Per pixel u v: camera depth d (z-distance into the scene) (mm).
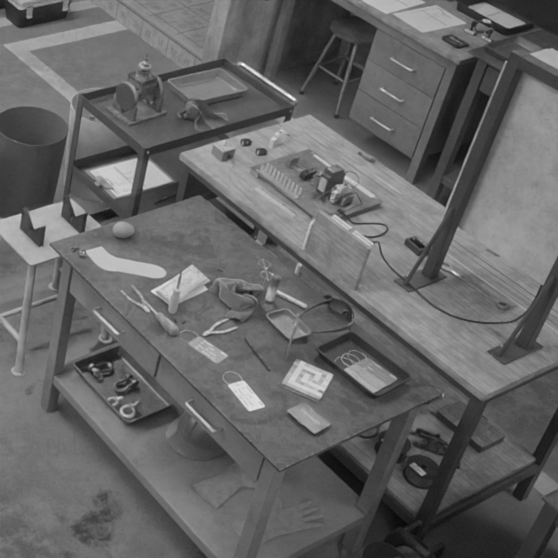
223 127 4967
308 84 7105
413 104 6193
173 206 4549
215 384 3791
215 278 4224
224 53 6829
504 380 3867
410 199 4648
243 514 4171
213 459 4359
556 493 3864
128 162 5360
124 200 5127
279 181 4566
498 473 4438
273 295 4084
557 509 3811
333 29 6675
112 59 7100
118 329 4138
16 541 4222
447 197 6287
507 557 4419
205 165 4689
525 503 4638
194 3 7488
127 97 4936
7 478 4444
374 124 6441
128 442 4379
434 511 4181
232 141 4852
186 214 4516
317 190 4576
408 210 4586
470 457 4487
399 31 6149
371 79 6378
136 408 4481
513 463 4487
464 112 5896
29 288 4702
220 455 4369
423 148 6208
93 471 4517
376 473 4127
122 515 4365
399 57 6189
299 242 4346
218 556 4015
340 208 4489
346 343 4018
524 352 3980
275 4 6836
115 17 7506
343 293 4225
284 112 5145
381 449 4075
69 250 4262
